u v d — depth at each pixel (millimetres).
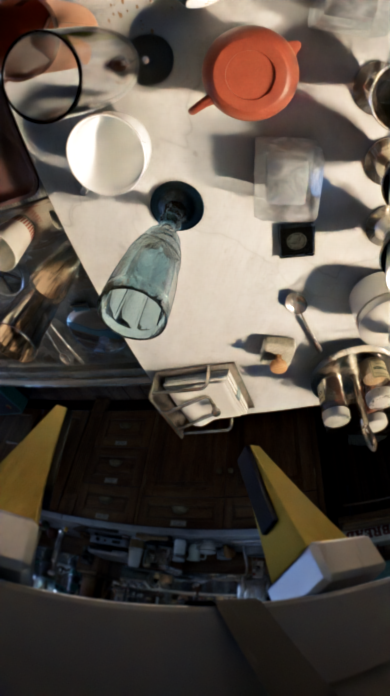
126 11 315
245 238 453
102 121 354
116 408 2156
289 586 60
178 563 1390
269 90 284
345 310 515
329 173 405
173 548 1410
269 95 285
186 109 370
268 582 1142
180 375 597
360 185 412
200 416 604
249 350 563
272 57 268
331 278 484
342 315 520
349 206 426
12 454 61
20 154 512
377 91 343
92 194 424
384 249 407
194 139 388
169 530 1343
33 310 535
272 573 68
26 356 536
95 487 1609
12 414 2160
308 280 486
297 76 286
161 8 314
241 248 461
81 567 1398
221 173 408
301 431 1740
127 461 1752
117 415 2065
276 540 74
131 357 763
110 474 1683
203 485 1569
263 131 382
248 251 463
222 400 589
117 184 364
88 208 434
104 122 358
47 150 393
